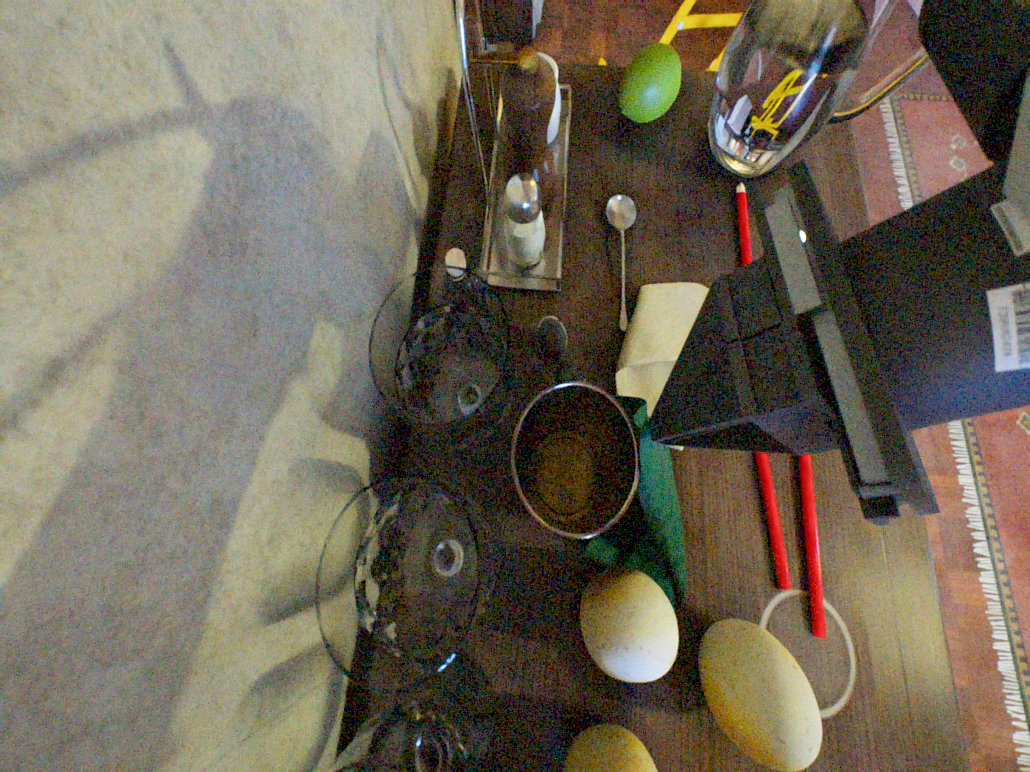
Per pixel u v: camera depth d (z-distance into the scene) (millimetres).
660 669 236
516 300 406
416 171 424
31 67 114
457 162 453
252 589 216
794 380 133
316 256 256
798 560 336
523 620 328
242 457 203
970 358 112
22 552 119
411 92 397
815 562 328
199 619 183
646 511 282
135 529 152
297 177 233
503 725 309
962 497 1105
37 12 115
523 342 393
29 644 122
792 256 140
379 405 366
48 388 123
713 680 269
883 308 122
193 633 180
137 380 149
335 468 295
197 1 164
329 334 276
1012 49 121
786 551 338
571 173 446
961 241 112
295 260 235
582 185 442
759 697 233
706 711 309
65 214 124
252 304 204
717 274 409
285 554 243
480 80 485
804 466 349
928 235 119
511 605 331
